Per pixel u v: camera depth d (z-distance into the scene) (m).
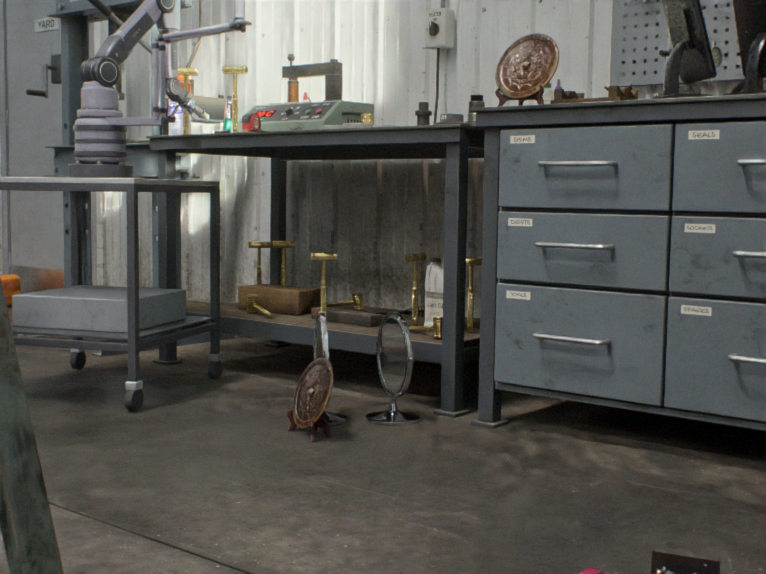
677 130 2.451
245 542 1.895
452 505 2.138
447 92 3.793
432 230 3.877
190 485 2.255
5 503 1.018
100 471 2.357
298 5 4.232
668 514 2.098
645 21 3.225
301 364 3.857
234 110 3.631
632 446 2.665
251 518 2.034
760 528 2.018
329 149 4.036
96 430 2.756
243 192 4.513
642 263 2.529
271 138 3.360
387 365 2.947
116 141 3.215
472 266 3.249
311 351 4.175
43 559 1.033
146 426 2.811
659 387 2.522
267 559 1.809
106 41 3.269
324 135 3.212
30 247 5.620
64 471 2.353
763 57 2.403
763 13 2.403
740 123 2.355
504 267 2.783
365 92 4.040
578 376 2.661
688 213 2.477
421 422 2.909
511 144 2.744
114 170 3.197
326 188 4.204
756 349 2.365
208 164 4.650
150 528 1.965
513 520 2.045
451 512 2.091
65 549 1.844
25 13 5.506
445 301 2.985
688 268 2.455
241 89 4.483
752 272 2.359
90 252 4.644
